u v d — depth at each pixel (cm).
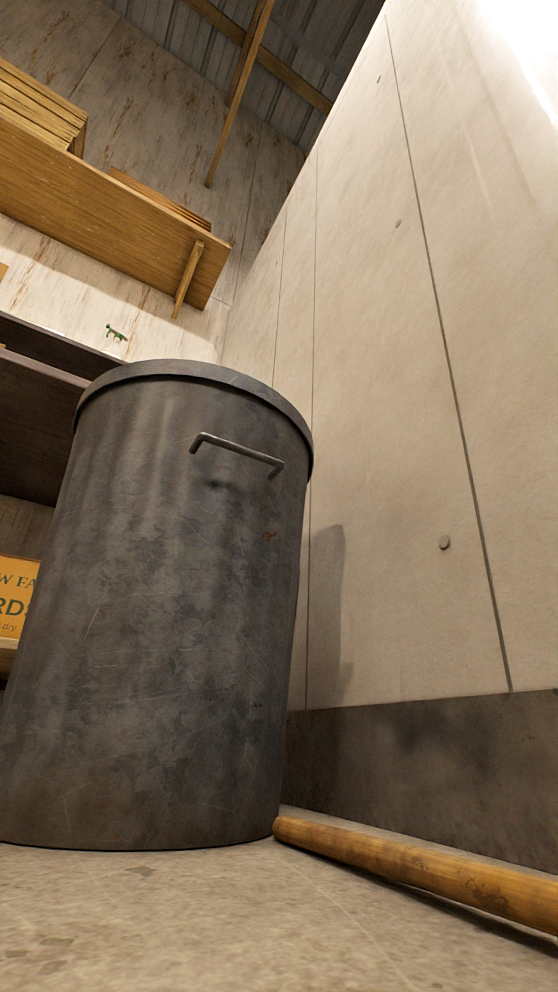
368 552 75.9
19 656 50.3
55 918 23.3
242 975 18.5
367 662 68.2
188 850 39.2
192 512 52.2
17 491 156.6
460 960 21.1
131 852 37.5
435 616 58.7
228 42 357.7
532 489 51.2
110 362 165.8
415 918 26.0
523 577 49.1
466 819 46.7
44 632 48.2
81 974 17.9
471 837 45.7
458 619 55.3
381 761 59.4
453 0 106.8
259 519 56.7
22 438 128.6
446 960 21.0
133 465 54.7
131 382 61.2
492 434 58.8
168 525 51.2
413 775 54.2
